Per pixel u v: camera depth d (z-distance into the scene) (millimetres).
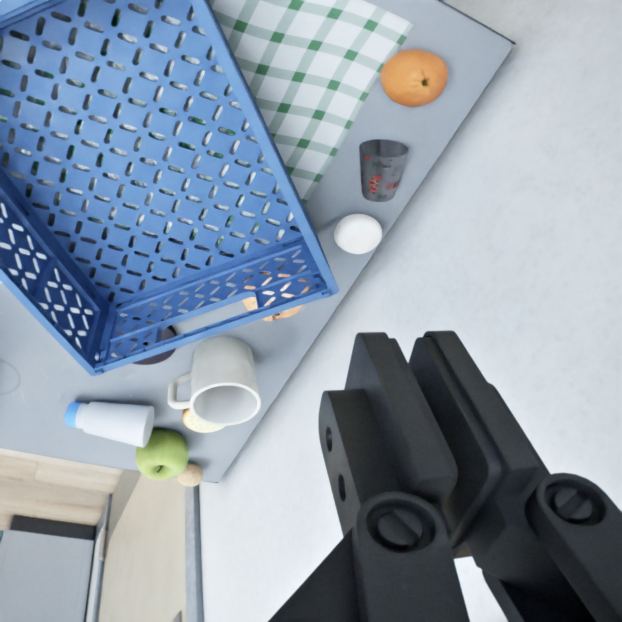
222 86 462
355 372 107
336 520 526
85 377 667
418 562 65
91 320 546
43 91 435
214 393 665
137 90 451
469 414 88
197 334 491
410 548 69
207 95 473
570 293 356
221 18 432
